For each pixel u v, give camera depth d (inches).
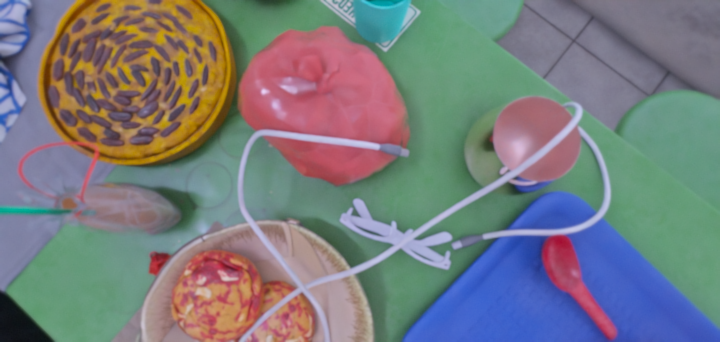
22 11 20.85
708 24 43.39
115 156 19.15
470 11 34.39
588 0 51.42
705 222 19.67
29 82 21.04
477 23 34.17
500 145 20.32
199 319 16.49
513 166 20.13
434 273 19.38
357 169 17.04
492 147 16.09
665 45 49.00
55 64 19.46
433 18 21.48
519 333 18.70
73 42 19.80
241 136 20.53
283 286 18.33
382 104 16.53
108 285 19.40
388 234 19.23
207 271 16.59
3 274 19.40
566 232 18.57
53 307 19.26
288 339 17.56
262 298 17.65
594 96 51.29
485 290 19.02
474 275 18.47
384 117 16.42
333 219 19.83
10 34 20.99
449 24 21.42
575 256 18.74
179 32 20.03
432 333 18.69
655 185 19.98
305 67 14.84
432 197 19.96
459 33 21.34
